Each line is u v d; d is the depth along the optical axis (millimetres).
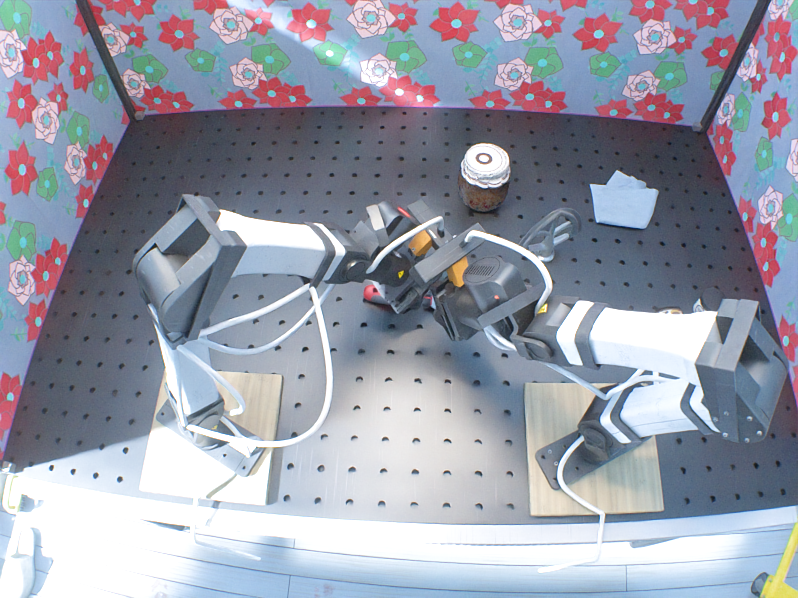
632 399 660
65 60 959
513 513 799
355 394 902
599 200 1106
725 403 472
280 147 1201
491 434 864
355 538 785
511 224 1080
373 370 924
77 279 1026
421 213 860
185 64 1150
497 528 791
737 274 1018
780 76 897
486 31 1071
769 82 939
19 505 1534
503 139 1207
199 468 822
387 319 973
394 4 1023
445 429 870
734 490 800
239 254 540
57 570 1459
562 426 855
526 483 823
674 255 1042
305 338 955
